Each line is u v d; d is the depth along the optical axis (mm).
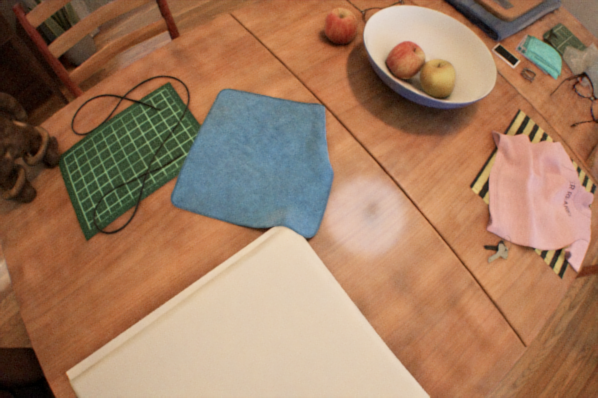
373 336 429
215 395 393
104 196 517
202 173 542
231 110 591
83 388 379
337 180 545
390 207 529
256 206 522
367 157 562
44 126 582
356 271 489
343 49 666
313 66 643
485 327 455
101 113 592
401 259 497
